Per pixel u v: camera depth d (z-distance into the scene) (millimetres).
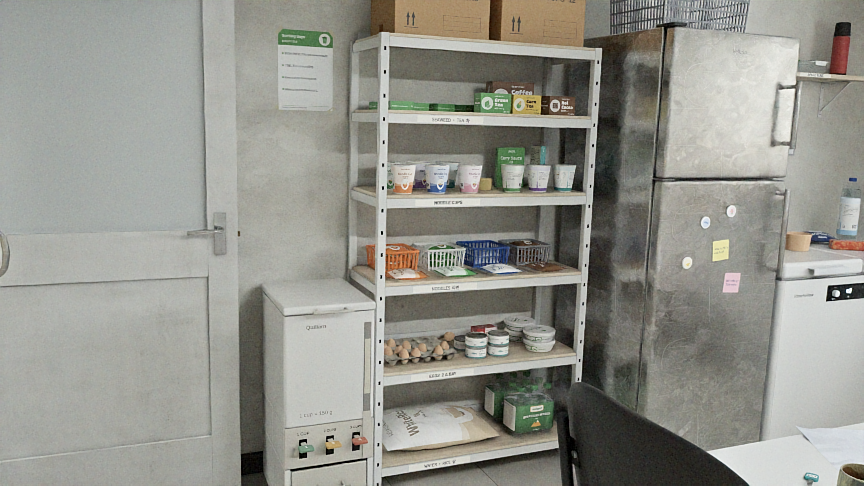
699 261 2832
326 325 2561
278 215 2914
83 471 2661
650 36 2741
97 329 2614
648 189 2784
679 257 2792
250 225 2879
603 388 3092
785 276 3031
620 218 2945
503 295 3362
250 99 2804
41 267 2505
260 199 2878
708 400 2965
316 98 2896
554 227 3407
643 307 2845
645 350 2835
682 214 2764
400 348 2922
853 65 3958
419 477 3046
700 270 2841
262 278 2930
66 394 2611
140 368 2689
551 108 2944
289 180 2909
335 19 2877
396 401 3242
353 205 2987
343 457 2665
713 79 2719
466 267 3067
